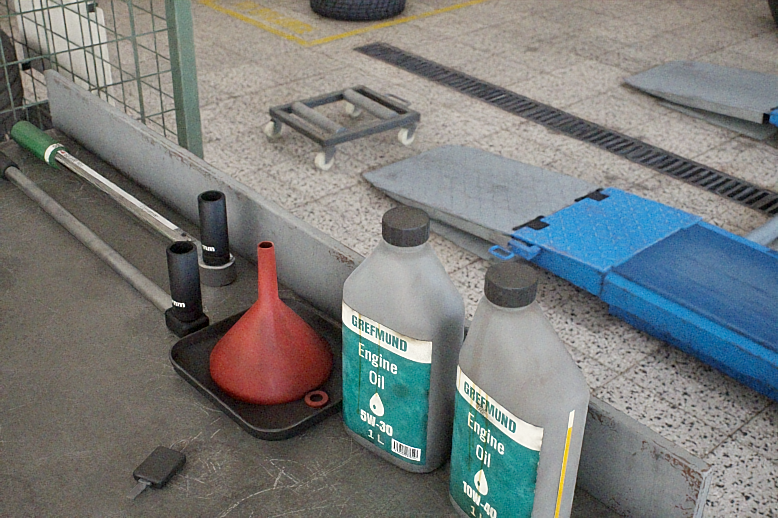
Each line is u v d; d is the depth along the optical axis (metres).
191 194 1.189
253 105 3.813
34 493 0.812
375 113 3.510
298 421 0.868
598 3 5.126
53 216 1.197
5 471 0.833
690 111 3.850
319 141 3.297
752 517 1.982
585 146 3.546
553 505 0.726
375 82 4.058
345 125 3.663
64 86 1.372
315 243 1.015
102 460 0.848
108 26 4.618
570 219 2.826
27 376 0.946
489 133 3.628
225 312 1.048
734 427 2.221
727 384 2.357
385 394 0.814
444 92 3.977
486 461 0.736
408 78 4.107
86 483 0.823
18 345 0.989
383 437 0.839
